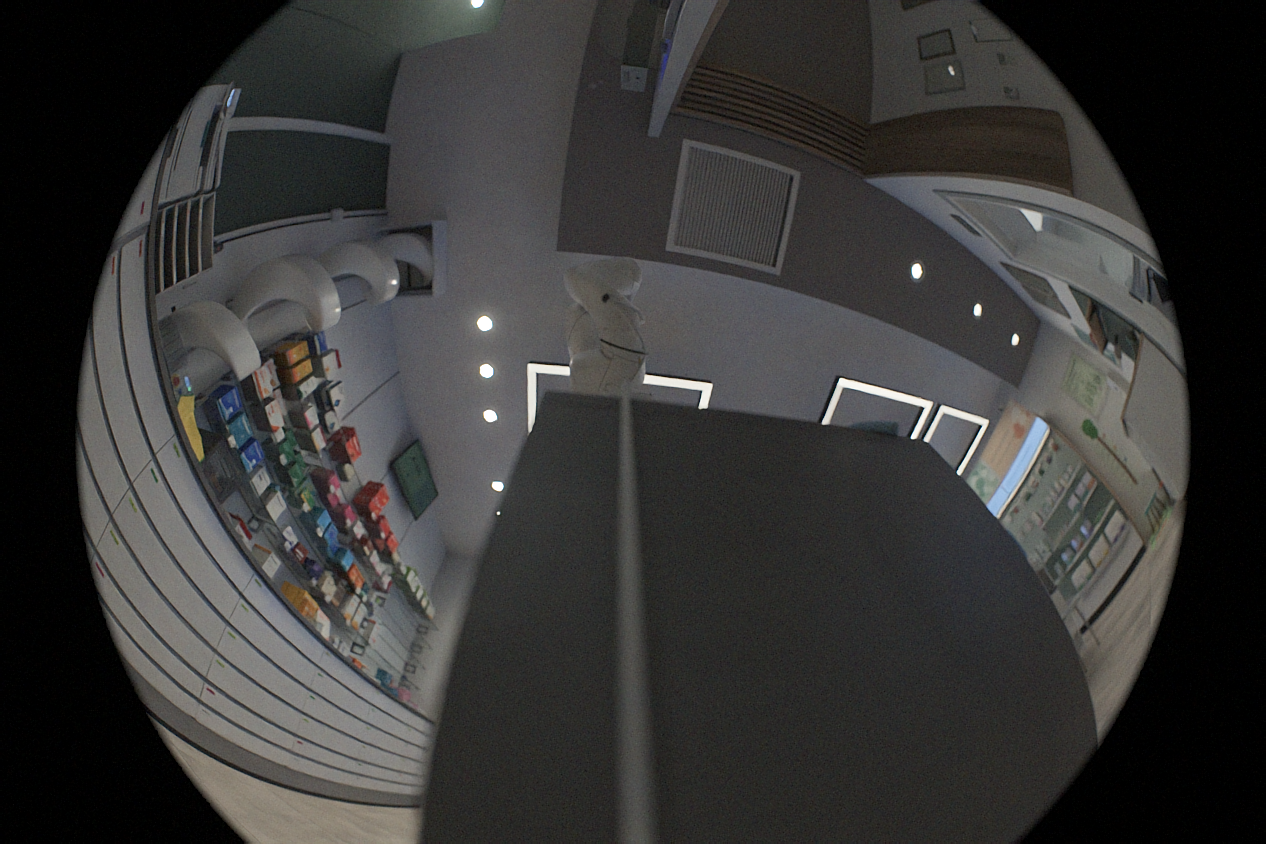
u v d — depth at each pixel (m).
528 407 2.729
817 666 0.160
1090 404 1.188
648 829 0.083
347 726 0.982
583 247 1.819
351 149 1.113
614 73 1.203
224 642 0.420
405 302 2.171
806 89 1.181
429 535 3.266
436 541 3.444
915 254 1.736
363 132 1.121
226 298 0.664
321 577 1.385
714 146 1.474
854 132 1.265
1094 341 0.711
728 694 0.147
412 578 2.482
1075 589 1.072
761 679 0.154
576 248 1.821
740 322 2.386
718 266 1.895
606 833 0.080
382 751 1.197
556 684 0.143
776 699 0.143
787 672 0.157
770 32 0.939
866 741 0.113
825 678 0.152
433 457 2.979
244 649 0.513
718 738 0.125
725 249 1.838
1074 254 0.632
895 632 0.175
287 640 0.833
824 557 0.236
